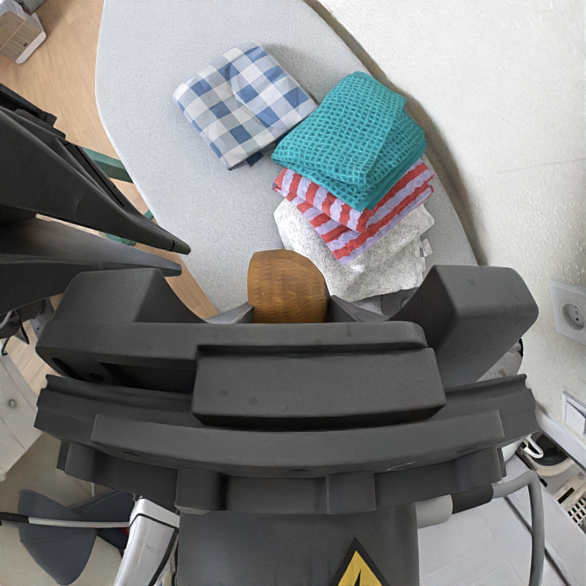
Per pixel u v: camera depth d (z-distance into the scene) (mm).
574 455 308
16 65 854
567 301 248
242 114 322
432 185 372
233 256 383
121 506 915
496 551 649
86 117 1044
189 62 314
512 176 258
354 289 378
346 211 309
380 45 298
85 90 1002
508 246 341
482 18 137
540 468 1052
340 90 307
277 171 361
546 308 312
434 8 172
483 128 254
